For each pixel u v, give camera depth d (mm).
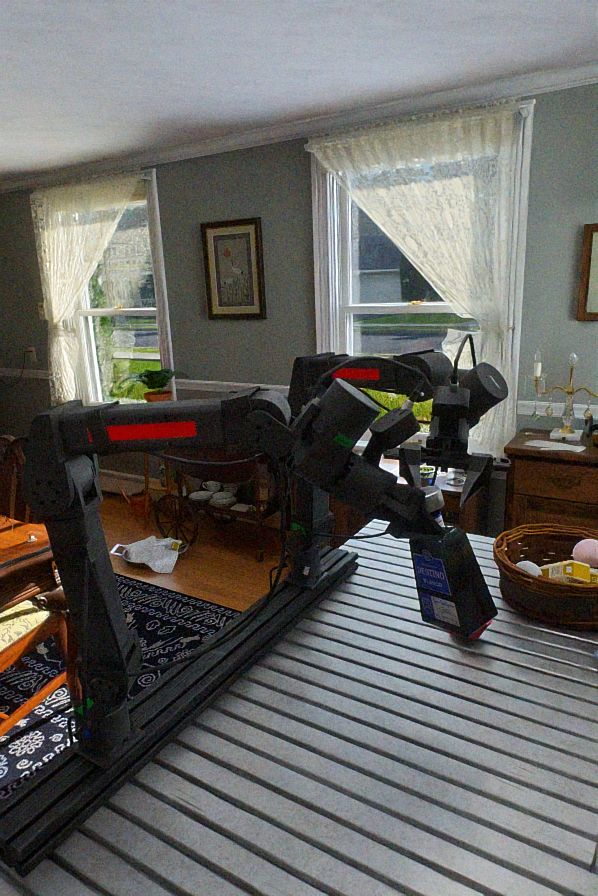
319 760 813
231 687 968
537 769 784
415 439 3224
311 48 2097
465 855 671
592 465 2424
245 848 703
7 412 5077
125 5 1725
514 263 2701
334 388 644
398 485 2746
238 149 3312
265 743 847
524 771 781
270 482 3429
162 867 671
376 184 2842
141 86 2418
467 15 1882
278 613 1117
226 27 1899
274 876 656
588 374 2672
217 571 3274
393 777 780
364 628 1117
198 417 651
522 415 2865
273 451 644
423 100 2718
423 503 671
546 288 2676
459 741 836
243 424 638
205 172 3461
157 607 2920
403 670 993
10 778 1923
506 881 640
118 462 4487
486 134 2613
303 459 649
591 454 2391
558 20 1947
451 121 2604
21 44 1965
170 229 3695
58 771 769
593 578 1172
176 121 2946
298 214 3219
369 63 2264
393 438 677
